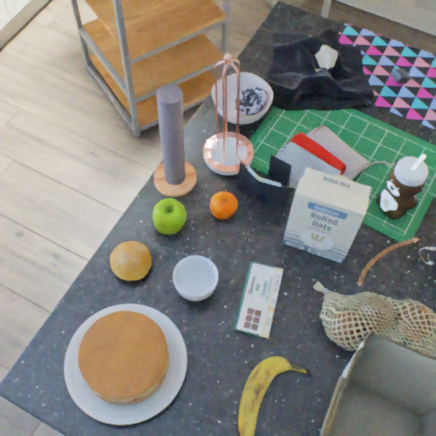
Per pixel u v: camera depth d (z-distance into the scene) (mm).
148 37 2272
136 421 1107
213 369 1179
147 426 1122
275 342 1209
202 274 1270
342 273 1290
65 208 2430
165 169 1348
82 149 2585
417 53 1633
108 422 1105
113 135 2626
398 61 1617
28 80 2789
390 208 1331
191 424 1125
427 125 1502
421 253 1316
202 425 1124
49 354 1192
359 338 1215
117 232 1337
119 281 1275
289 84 1545
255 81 1503
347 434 1114
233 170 1396
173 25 2307
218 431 1119
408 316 1172
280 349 1201
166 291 1264
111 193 2469
